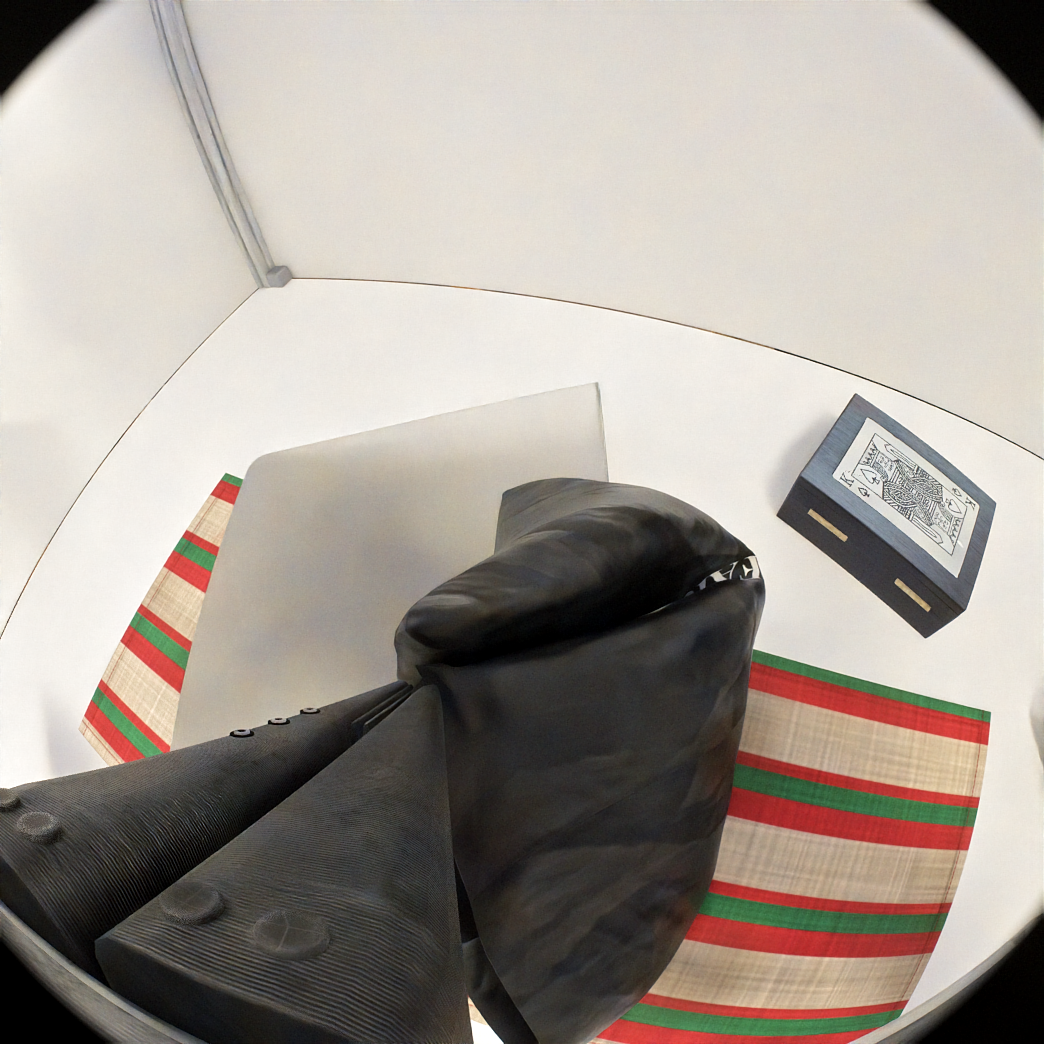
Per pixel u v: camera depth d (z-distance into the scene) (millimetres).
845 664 207
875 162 182
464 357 348
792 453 276
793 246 257
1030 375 213
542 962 103
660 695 142
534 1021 90
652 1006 134
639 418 301
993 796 147
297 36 222
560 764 129
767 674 209
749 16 145
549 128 256
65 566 292
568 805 127
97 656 248
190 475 321
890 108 148
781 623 224
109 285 298
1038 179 109
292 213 383
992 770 155
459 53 223
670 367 323
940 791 159
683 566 176
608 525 143
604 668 138
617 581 144
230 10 194
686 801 141
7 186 159
